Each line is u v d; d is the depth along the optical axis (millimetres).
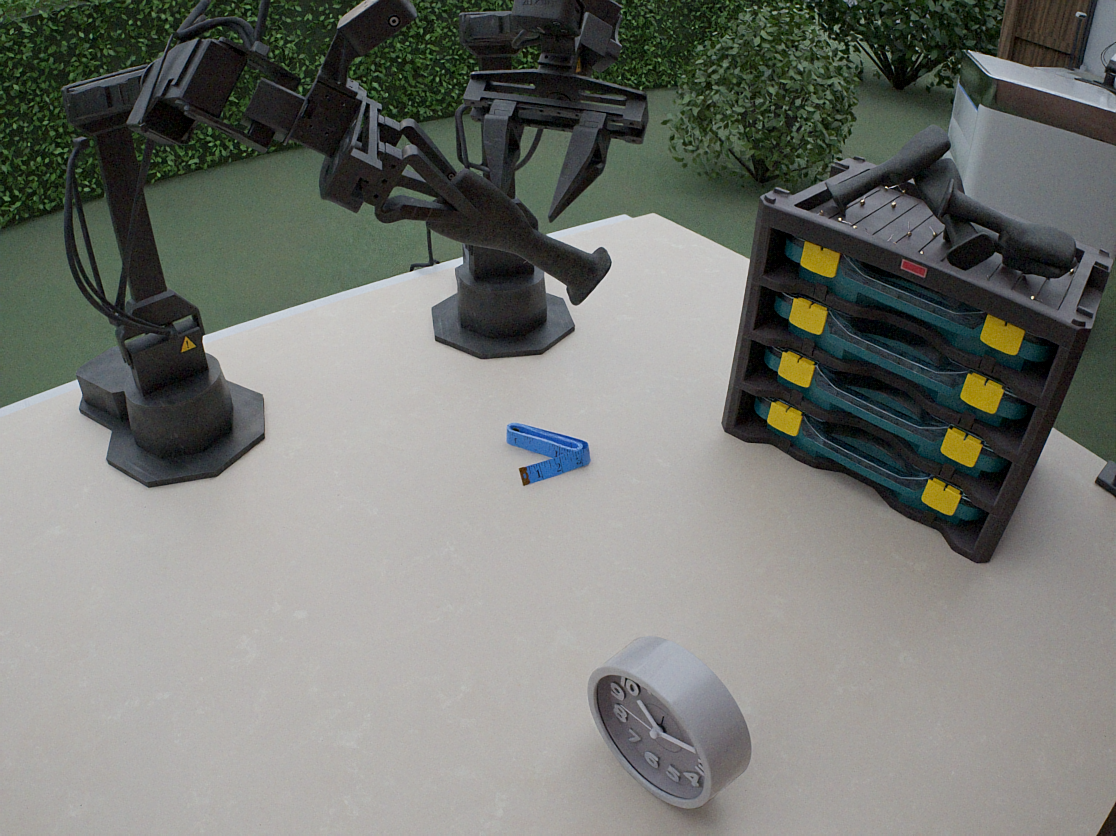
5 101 3293
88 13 3378
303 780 576
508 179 627
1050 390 650
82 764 559
